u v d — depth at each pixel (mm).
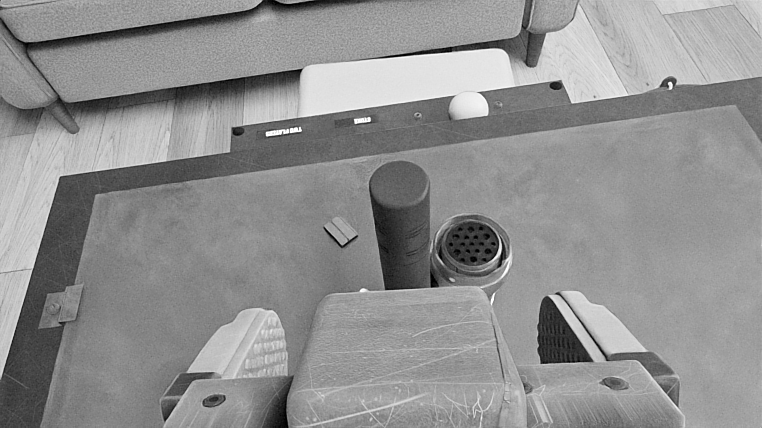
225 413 104
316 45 1210
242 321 159
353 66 783
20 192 1328
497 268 310
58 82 1227
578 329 138
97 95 1269
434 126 451
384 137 450
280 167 443
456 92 731
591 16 1472
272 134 541
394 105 546
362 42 1215
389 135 450
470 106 459
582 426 93
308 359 79
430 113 534
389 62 779
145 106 1458
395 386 70
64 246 421
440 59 772
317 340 84
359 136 453
